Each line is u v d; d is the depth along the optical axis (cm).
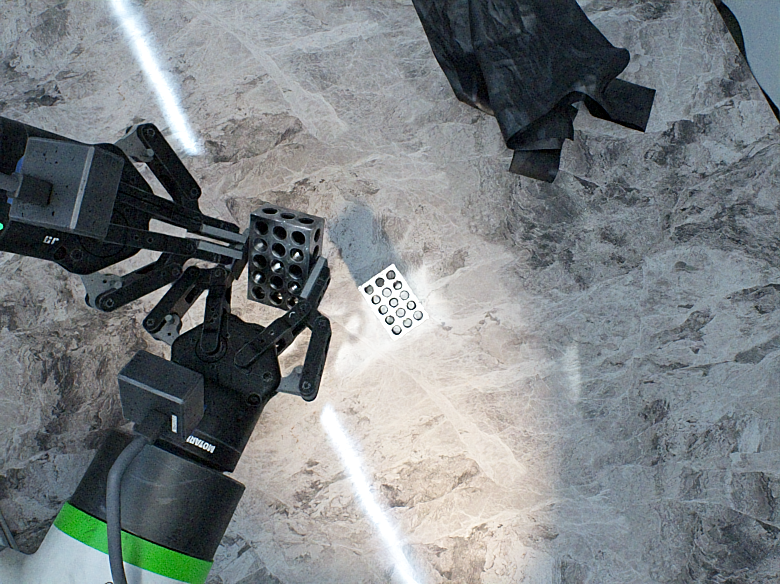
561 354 81.2
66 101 82.0
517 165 80.7
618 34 82.9
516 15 80.2
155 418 38.0
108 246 42.3
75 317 80.9
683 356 81.3
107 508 35.5
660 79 82.7
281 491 80.3
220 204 81.7
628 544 80.3
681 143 82.4
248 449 80.4
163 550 40.4
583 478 80.6
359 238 81.6
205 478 42.5
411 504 80.3
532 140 78.9
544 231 81.8
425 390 80.9
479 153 82.2
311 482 80.3
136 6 82.6
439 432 80.7
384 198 81.8
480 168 82.1
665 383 81.2
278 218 50.7
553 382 81.1
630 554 80.3
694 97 82.7
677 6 83.1
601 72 76.1
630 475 80.7
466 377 81.0
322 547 80.0
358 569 80.0
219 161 81.9
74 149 31.9
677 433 80.9
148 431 37.3
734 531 80.5
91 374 80.7
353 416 80.7
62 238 38.7
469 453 80.6
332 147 82.1
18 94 82.0
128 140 43.2
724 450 80.9
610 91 82.5
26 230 37.3
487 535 80.2
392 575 80.0
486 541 80.2
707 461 80.8
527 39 80.1
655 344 81.4
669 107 82.6
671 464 80.8
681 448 80.9
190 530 41.7
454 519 80.3
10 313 80.9
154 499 40.9
